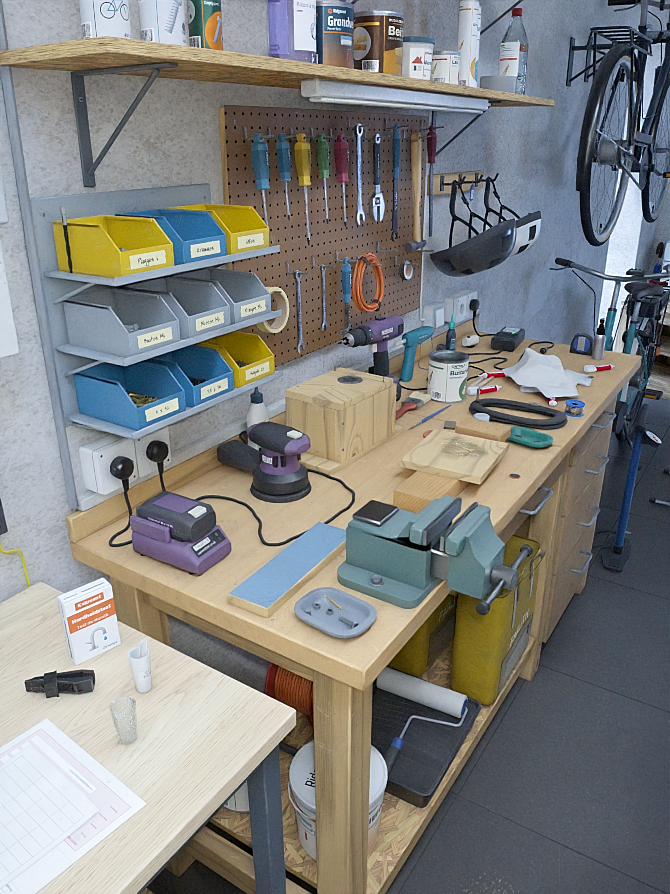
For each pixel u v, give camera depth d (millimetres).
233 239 1207
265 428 1399
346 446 1525
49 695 955
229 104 1360
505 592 2096
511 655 1873
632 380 3832
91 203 1136
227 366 1284
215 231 1195
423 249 2166
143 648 942
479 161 2392
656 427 4144
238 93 1373
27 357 1115
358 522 1136
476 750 1955
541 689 2173
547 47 2698
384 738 1753
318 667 1002
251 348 1399
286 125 1479
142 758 864
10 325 956
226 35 1312
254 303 1291
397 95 1462
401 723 1779
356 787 1161
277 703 952
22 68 998
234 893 1574
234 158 1371
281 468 1388
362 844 1248
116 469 1238
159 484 1401
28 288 1089
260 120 1409
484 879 1603
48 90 1040
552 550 2034
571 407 1811
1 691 968
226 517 1339
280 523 1318
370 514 1142
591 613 2522
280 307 1554
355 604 1068
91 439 1260
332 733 1110
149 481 1376
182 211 1213
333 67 1220
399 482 1474
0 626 1099
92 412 1176
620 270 5098
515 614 1835
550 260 3304
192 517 1148
